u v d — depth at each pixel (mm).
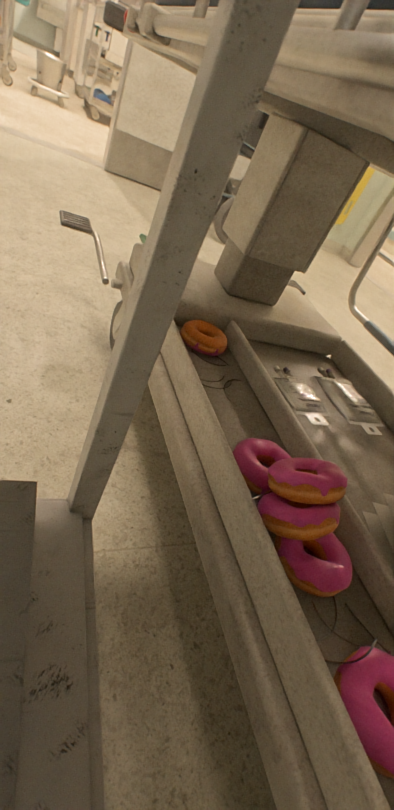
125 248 1795
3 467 736
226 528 486
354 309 1180
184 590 694
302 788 327
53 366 1001
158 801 481
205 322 827
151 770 500
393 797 347
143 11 579
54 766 312
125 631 608
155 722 538
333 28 232
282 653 380
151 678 575
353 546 527
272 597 399
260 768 546
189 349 795
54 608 395
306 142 709
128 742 512
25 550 327
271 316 929
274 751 351
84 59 4763
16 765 234
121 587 656
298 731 356
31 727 323
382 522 582
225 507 492
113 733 513
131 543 722
